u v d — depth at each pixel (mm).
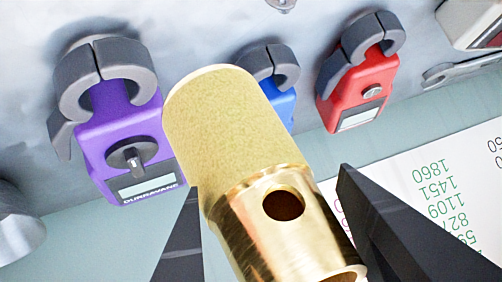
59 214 488
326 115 428
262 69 324
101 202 495
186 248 116
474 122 544
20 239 432
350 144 528
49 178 405
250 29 321
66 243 479
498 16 339
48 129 307
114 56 261
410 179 515
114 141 311
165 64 323
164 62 321
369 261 133
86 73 256
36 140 346
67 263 472
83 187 444
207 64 341
